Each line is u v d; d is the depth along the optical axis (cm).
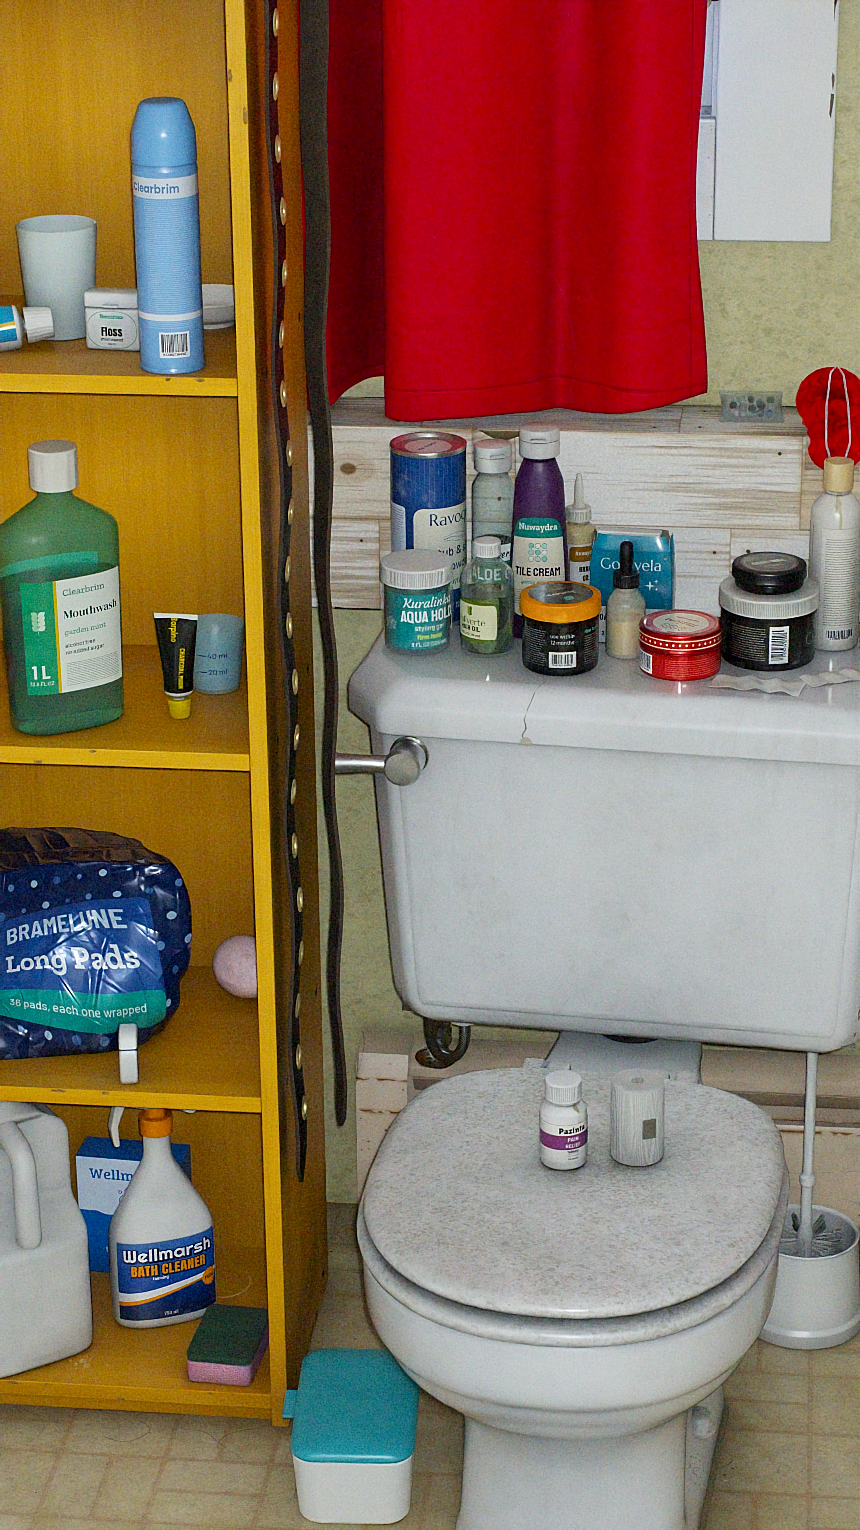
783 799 286.7
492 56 291.0
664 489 305.5
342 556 311.7
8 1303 309.6
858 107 299.7
